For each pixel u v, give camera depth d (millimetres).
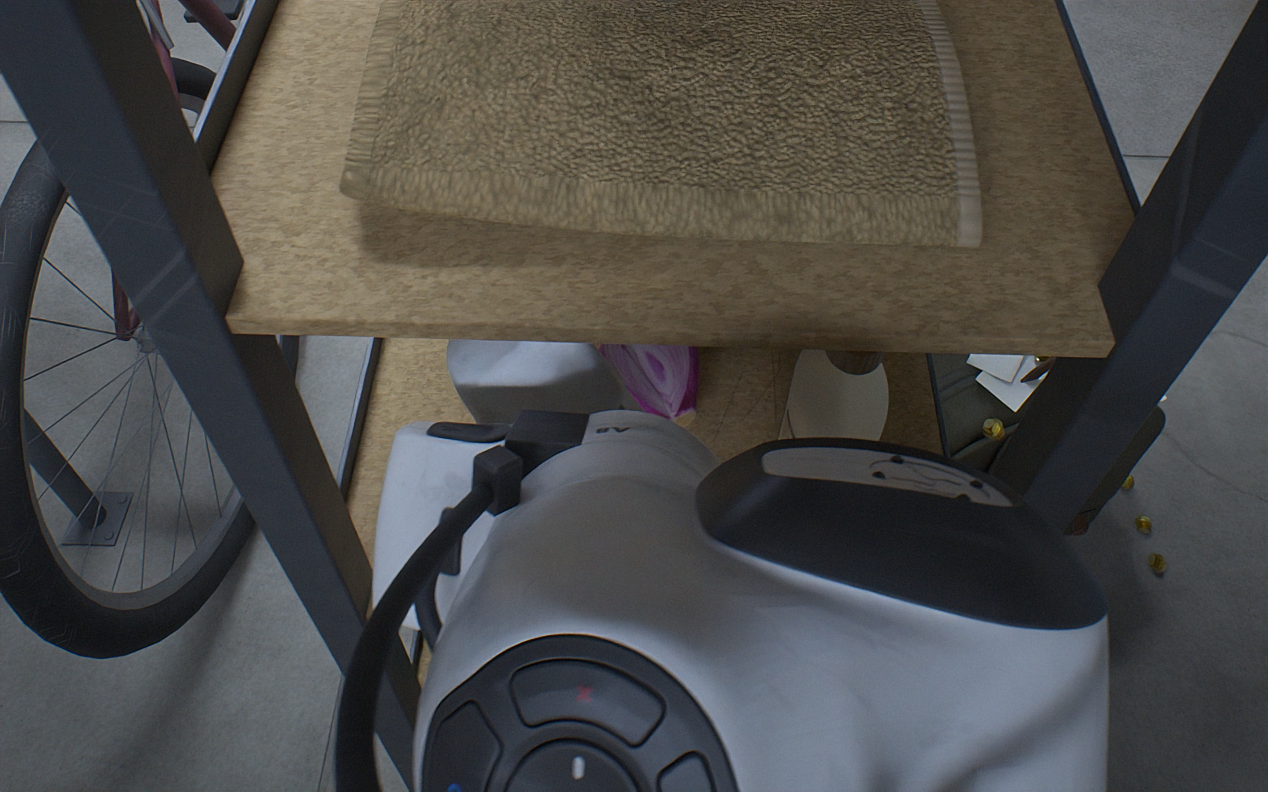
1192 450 1566
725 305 408
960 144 428
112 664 1327
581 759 220
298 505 506
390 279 412
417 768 238
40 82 305
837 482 279
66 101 310
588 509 284
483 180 416
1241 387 1640
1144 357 401
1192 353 399
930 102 439
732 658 233
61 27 290
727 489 290
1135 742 1298
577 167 419
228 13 1683
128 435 1535
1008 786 247
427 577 264
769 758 224
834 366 548
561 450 353
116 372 1604
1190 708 1326
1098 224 441
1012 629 254
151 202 343
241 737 1275
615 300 408
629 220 415
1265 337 1704
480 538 364
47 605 1013
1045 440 467
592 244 426
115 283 1275
